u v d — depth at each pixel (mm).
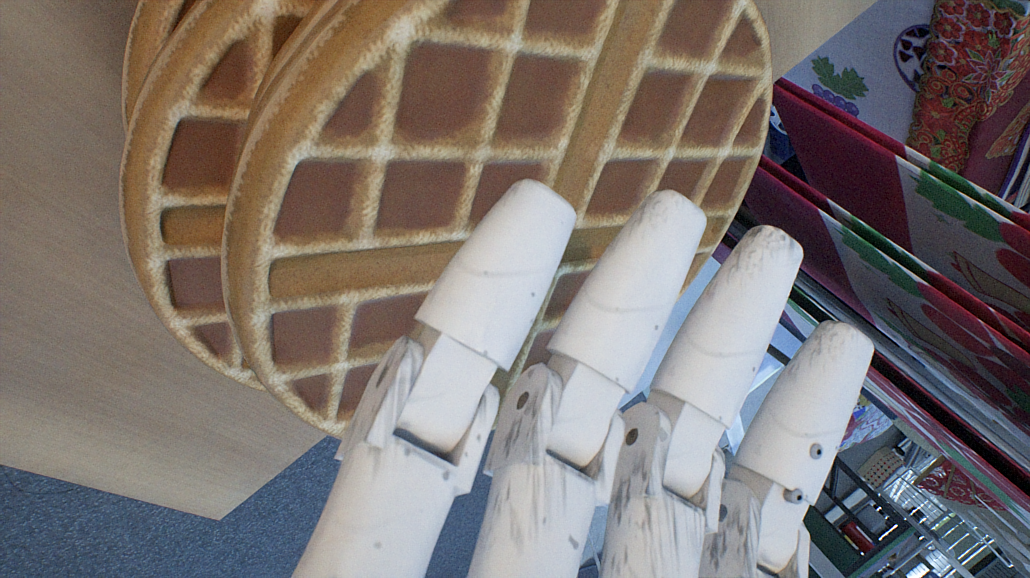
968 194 477
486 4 131
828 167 642
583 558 3603
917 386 412
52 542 1419
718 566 98
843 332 106
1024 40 574
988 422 1081
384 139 136
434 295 81
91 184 220
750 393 3238
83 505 1395
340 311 163
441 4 124
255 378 214
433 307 80
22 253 223
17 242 220
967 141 693
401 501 70
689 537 90
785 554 101
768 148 1412
